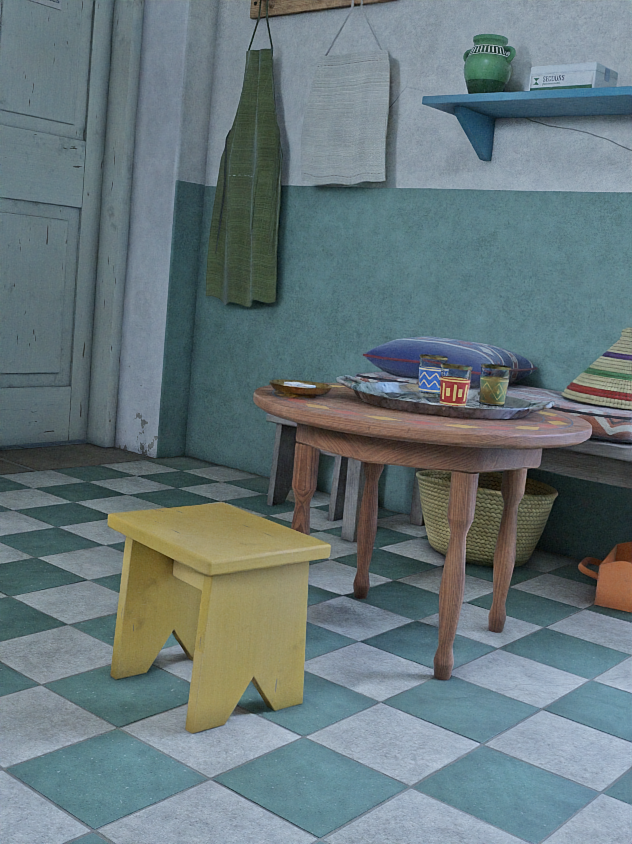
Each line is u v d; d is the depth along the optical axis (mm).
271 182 3302
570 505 2732
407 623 2085
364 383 2063
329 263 3235
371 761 1458
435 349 2558
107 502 2886
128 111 3563
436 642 1983
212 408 3616
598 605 2322
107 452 3642
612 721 1673
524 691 1772
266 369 3436
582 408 2271
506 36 2784
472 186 2880
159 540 1529
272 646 1570
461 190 2904
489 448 1747
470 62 2654
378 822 1292
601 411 2241
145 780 1344
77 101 3539
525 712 1680
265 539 1575
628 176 2581
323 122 3101
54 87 3450
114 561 2324
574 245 2687
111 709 1550
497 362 2535
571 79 2472
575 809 1369
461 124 2718
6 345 3470
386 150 3069
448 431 1627
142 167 3586
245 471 3585
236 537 1571
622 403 2306
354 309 3179
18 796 1272
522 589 2400
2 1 3248
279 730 1533
